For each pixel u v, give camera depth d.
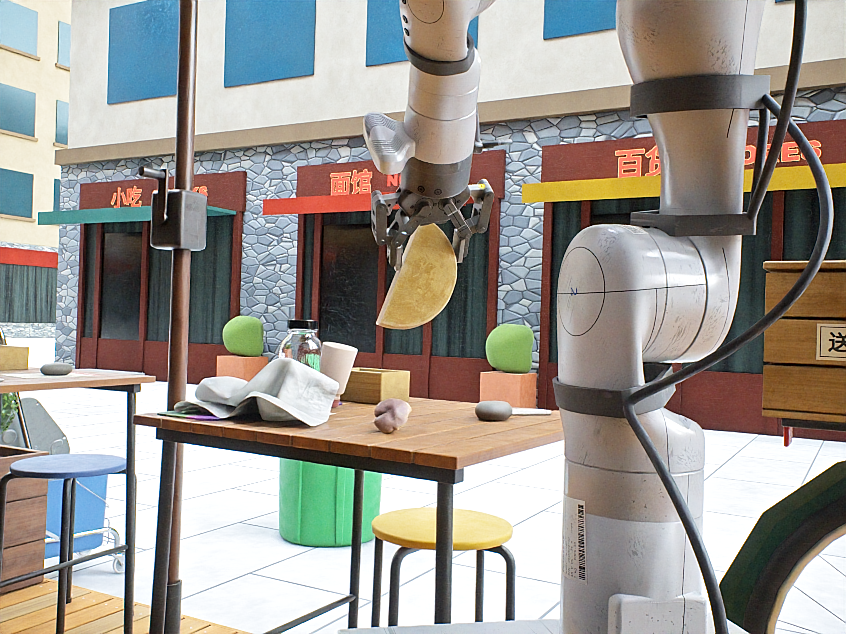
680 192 0.548
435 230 0.954
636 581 0.503
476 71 0.773
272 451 1.129
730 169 0.517
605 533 0.511
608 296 0.505
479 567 1.845
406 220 0.913
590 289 0.518
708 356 0.457
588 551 0.518
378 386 1.495
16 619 2.308
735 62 0.497
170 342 1.675
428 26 0.715
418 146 0.816
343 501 3.721
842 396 1.110
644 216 0.552
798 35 0.445
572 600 0.529
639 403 0.493
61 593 2.121
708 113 0.510
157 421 1.214
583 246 0.529
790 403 1.140
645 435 0.463
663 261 0.508
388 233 0.914
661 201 0.575
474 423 1.259
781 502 1.287
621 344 0.499
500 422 1.283
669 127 0.532
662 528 0.503
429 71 0.752
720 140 0.514
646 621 0.501
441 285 0.949
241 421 1.196
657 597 0.503
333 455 1.072
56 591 2.555
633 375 0.496
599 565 0.512
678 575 0.507
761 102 0.510
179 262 1.672
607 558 0.509
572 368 0.539
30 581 2.582
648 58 0.514
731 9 0.487
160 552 1.246
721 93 0.498
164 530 1.247
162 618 1.250
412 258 0.943
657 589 0.503
